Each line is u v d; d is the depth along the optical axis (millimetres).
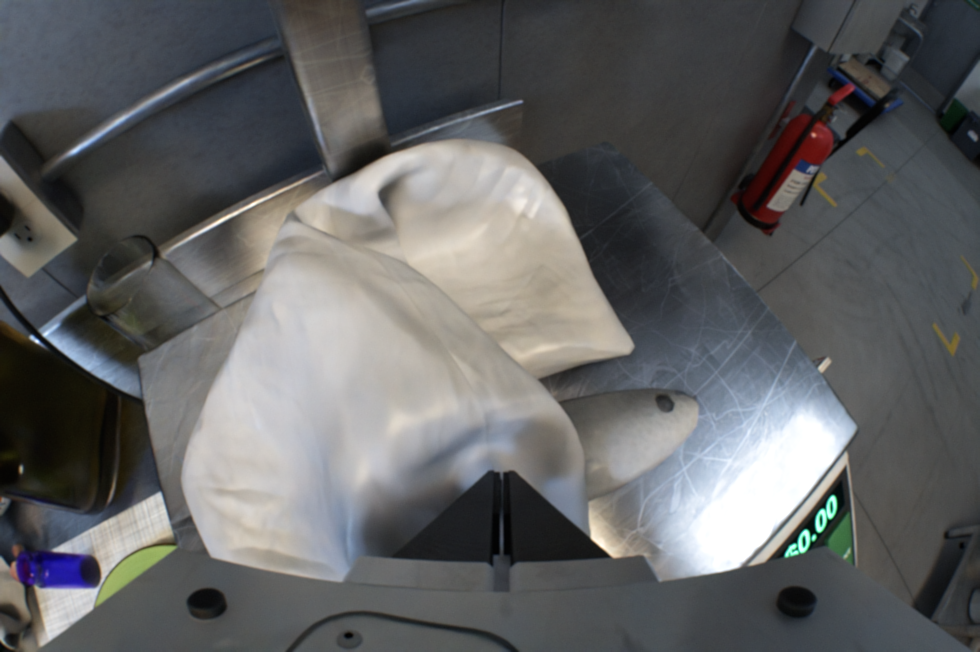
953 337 1494
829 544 202
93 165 232
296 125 340
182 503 162
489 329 195
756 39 586
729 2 476
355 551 115
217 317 212
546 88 475
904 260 1716
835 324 1480
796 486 181
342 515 117
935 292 1631
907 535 1043
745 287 240
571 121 551
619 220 258
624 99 567
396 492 125
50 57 145
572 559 77
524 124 510
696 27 498
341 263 160
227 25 228
